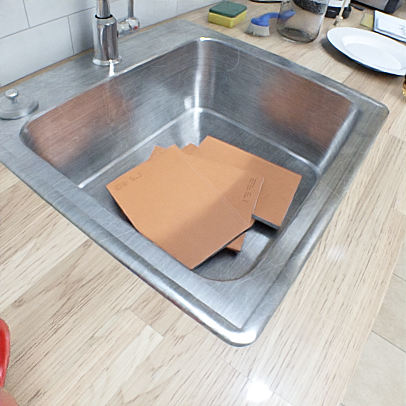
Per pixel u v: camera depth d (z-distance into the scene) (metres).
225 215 0.540
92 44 0.602
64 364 0.255
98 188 0.603
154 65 0.609
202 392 0.254
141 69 0.587
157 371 0.261
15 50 0.483
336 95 0.592
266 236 0.572
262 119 0.721
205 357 0.272
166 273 0.318
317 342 0.289
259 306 0.304
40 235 0.332
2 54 0.469
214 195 0.559
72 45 0.567
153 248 0.334
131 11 0.545
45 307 0.284
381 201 0.415
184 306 0.297
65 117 0.500
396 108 0.582
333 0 0.847
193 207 0.548
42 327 0.273
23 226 0.337
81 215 0.349
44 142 0.489
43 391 0.240
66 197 0.365
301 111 0.654
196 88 0.753
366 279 0.337
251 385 0.260
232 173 0.594
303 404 0.253
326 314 0.307
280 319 0.301
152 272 0.315
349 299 0.320
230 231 0.526
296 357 0.278
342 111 0.601
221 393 0.254
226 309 0.300
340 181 0.426
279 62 0.635
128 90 0.587
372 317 0.309
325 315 0.307
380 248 0.365
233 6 0.748
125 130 0.634
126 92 0.585
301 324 0.299
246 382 0.262
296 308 0.309
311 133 0.668
